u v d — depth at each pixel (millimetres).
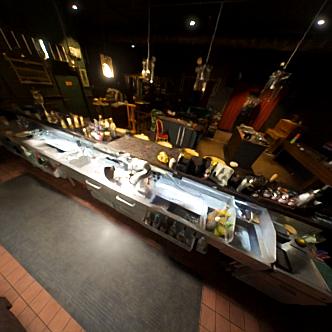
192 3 2457
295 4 2229
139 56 6693
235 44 3454
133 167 1071
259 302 1260
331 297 816
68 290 1154
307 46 2963
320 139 3420
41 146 1926
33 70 3124
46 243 1439
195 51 5578
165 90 6845
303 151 3333
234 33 3344
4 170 2314
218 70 5612
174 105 7292
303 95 4821
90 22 4401
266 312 1206
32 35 2916
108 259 1391
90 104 4859
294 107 5093
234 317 1152
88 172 1522
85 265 1321
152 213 1282
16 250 1350
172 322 1078
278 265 928
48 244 1434
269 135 5619
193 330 1057
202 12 2866
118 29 4638
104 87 6694
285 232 1063
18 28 2699
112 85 7541
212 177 1290
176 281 1308
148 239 1627
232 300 1246
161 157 1372
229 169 1090
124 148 1604
